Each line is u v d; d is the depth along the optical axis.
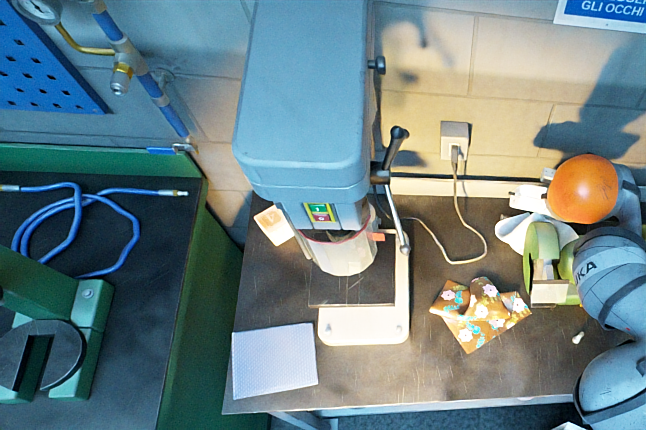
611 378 0.702
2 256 0.817
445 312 1.191
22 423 0.926
